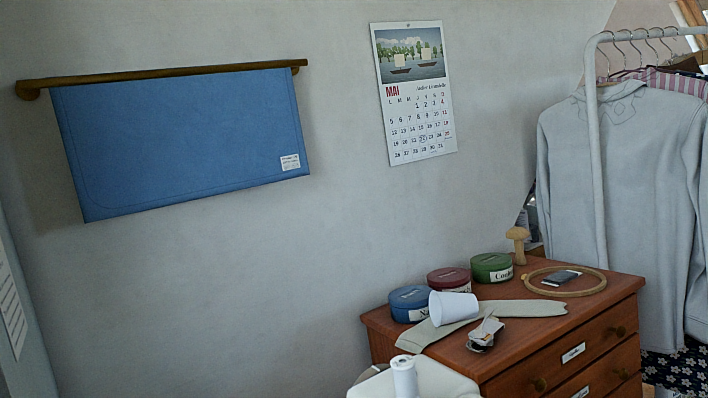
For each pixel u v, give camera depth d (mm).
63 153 817
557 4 1498
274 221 1034
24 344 653
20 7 771
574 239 1385
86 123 779
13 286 674
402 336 991
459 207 1329
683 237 1131
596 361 1034
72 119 768
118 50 851
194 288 951
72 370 846
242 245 999
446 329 988
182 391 952
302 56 1043
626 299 1080
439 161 1278
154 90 831
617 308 1061
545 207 1453
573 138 1337
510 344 900
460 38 1288
